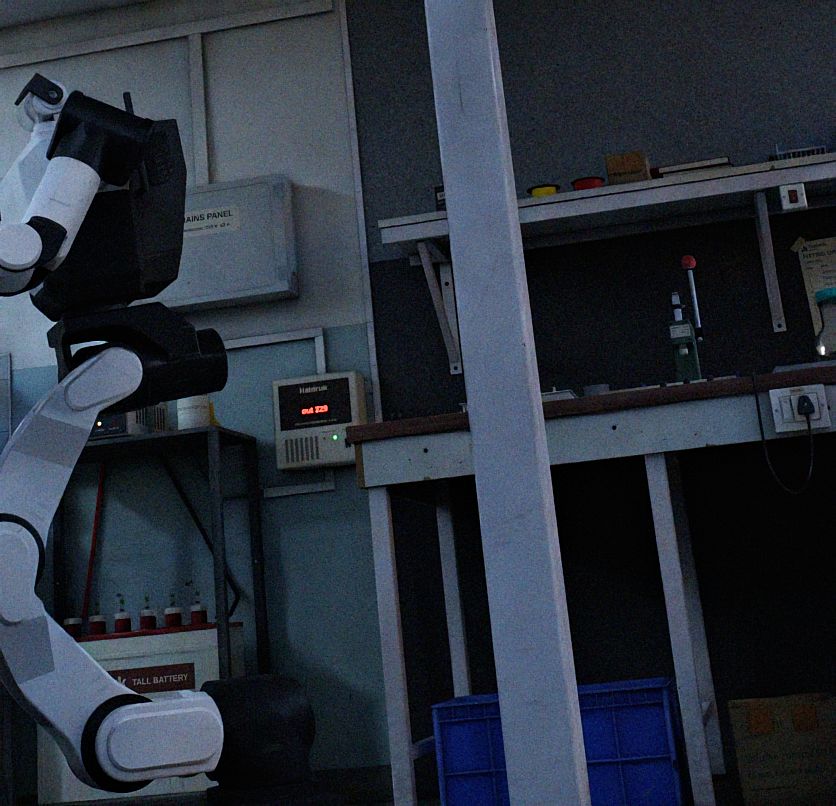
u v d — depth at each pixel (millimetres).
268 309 4442
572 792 2087
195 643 3925
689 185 3908
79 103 2587
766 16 4388
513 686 2145
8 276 2411
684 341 3449
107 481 4387
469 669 3924
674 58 4409
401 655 3241
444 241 4261
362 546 4175
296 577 4187
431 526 4151
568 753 2103
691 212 4217
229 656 3820
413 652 4060
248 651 4154
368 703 4045
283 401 4233
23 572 2439
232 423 4360
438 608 4081
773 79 4327
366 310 4371
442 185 4443
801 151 3942
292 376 4364
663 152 4331
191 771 2447
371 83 4590
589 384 4176
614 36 4470
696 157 4306
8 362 4558
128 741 2416
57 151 2553
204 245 4426
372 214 4462
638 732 3197
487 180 2381
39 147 2668
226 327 4453
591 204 3948
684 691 3090
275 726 2540
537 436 2247
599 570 4022
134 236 2696
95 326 2660
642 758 3171
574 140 4399
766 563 3939
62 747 2487
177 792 3821
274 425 4222
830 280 4122
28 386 4530
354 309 4386
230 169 4604
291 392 4236
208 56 4737
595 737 3210
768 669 3861
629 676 3927
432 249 4205
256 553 4186
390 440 3358
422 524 4158
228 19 4743
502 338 2299
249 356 4410
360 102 4579
